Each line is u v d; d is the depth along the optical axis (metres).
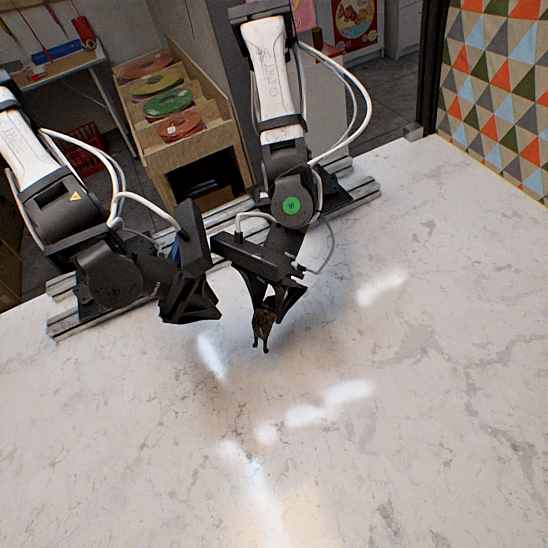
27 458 0.671
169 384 0.714
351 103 2.834
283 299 0.599
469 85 0.853
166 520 0.563
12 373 0.804
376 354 0.670
